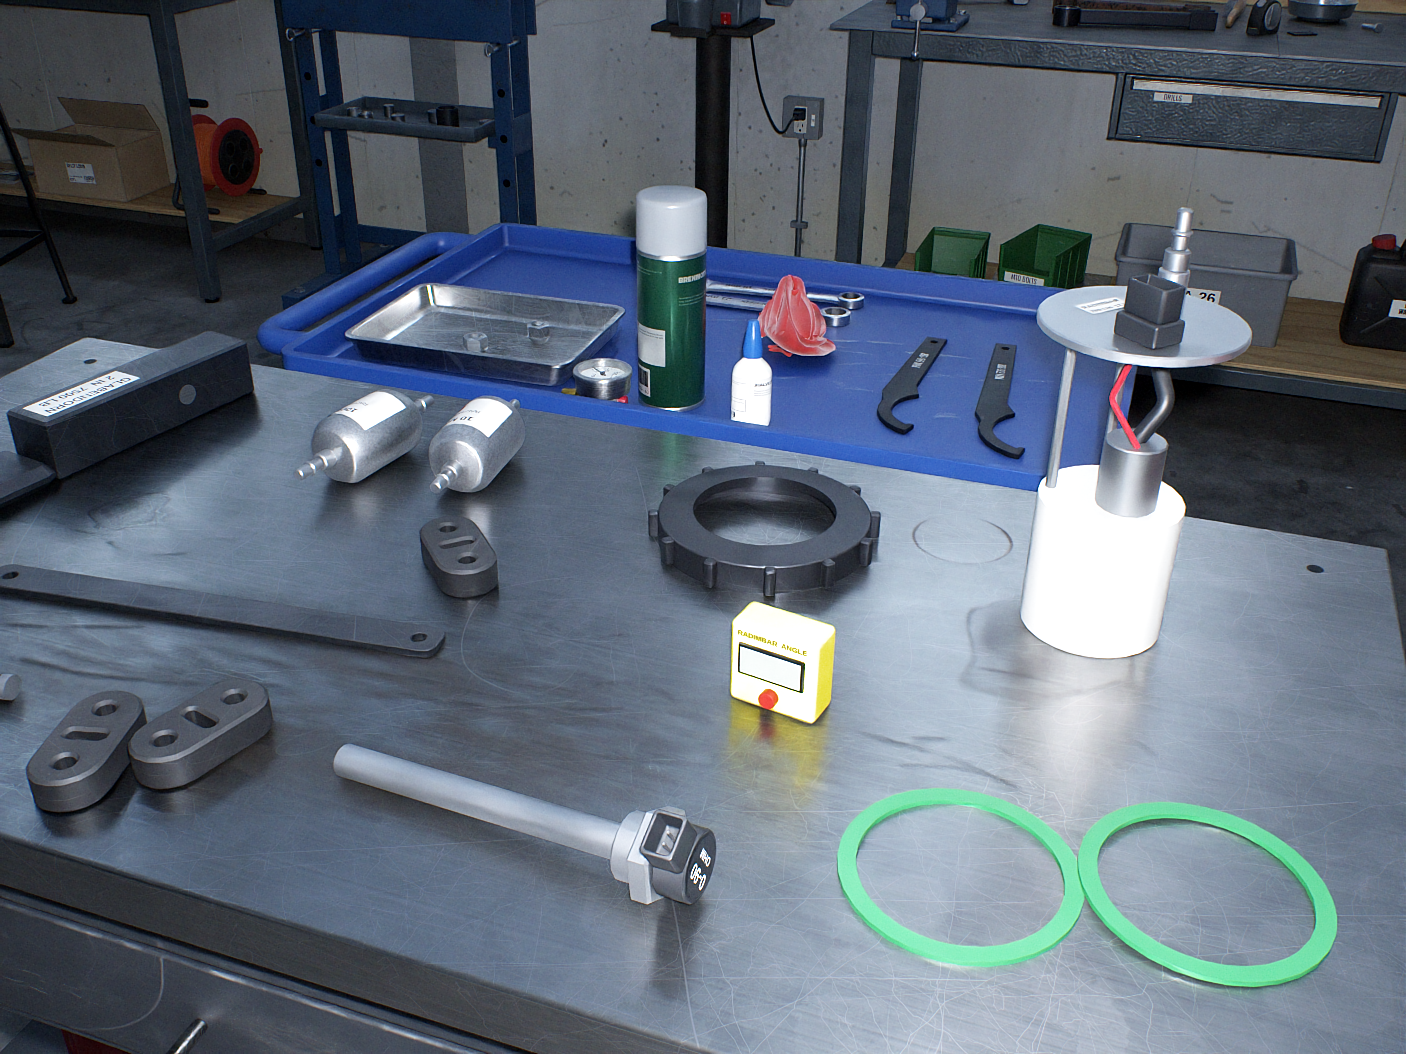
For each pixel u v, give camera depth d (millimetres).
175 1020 804
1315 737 798
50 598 913
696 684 838
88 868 698
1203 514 2847
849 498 1008
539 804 698
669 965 639
